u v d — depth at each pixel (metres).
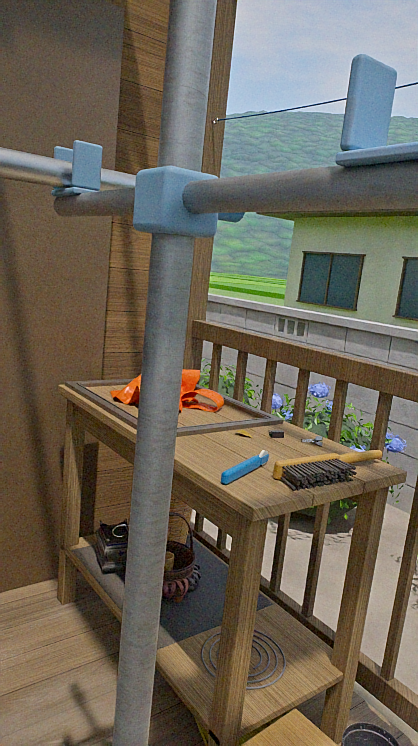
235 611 0.993
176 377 0.410
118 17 1.563
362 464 1.188
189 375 1.585
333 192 0.265
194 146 0.376
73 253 1.636
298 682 1.216
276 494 0.980
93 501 1.867
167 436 0.416
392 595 2.756
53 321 1.645
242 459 1.142
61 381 1.702
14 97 1.449
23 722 1.274
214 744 1.062
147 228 0.386
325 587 2.765
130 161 1.832
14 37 1.418
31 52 1.449
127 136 1.806
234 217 0.646
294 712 1.081
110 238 1.849
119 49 1.584
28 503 1.727
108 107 1.602
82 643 1.551
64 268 1.630
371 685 1.334
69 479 1.626
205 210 0.359
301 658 1.293
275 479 1.050
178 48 0.362
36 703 1.331
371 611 2.604
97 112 1.586
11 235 1.520
